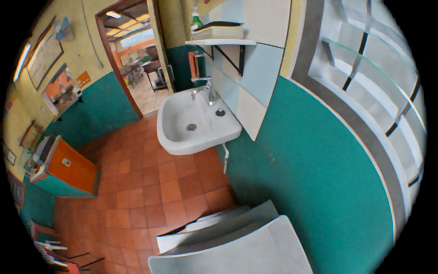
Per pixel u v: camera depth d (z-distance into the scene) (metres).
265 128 0.284
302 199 0.176
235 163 0.676
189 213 0.839
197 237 0.211
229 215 0.487
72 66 0.477
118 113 1.502
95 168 0.955
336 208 0.081
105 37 0.617
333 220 0.079
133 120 1.761
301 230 0.163
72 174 0.497
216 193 0.974
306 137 0.156
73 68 0.509
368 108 0.073
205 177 1.094
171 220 0.779
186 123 0.644
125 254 0.398
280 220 0.161
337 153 0.094
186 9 0.601
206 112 0.564
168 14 0.779
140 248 0.510
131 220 0.707
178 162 1.222
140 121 1.784
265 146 0.307
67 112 0.789
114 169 1.112
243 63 0.261
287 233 0.134
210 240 0.193
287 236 0.132
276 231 0.173
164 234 0.223
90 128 1.326
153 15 0.409
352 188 0.060
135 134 1.563
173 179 1.079
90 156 1.228
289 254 0.111
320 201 0.123
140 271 0.304
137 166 1.172
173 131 0.584
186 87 1.749
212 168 1.162
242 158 0.529
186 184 1.044
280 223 0.160
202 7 0.331
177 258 0.156
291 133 0.194
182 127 0.623
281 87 0.184
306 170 0.165
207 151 1.312
